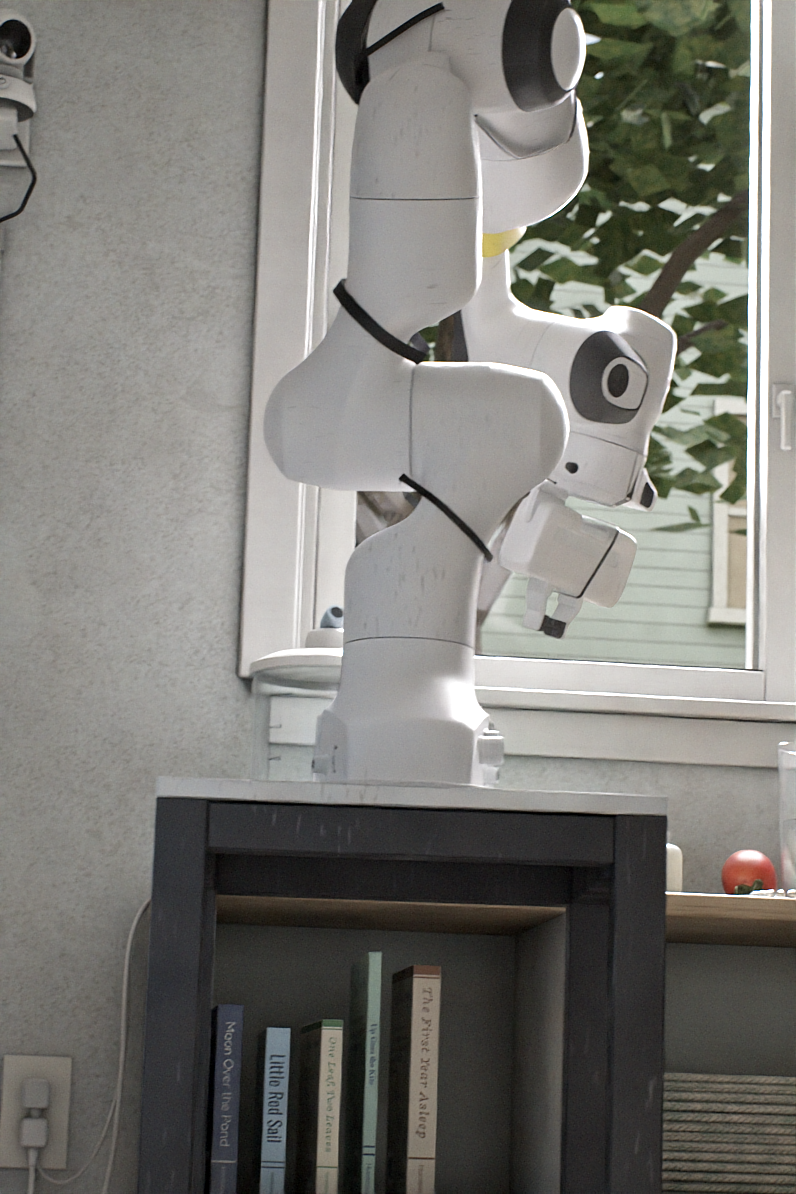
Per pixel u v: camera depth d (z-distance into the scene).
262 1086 2.716
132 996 2.977
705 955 3.034
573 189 2.588
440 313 2.396
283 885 2.525
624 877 2.186
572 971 2.519
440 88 2.359
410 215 2.360
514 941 3.012
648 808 2.197
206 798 2.186
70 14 3.171
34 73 3.074
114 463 3.081
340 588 3.192
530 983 2.900
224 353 3.119
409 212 2.360
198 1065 2.490
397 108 2.354
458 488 2.380
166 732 3.033
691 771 3.095
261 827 2.184
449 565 2.378
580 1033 2.509
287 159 3.153
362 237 2.385
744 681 3.229
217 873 2.525
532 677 3.200
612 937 2.188
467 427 2.388
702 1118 2.745
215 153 3.161
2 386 3.082
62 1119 2.940
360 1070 2.757
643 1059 2.161
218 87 3.176
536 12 2.385
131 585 3.058
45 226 3.121
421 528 2.374
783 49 3.380
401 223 2.363
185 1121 2.137
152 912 2.166
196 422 3.101
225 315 3.127
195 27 3.186
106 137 3.149
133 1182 2.942
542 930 2.846
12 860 2.988
